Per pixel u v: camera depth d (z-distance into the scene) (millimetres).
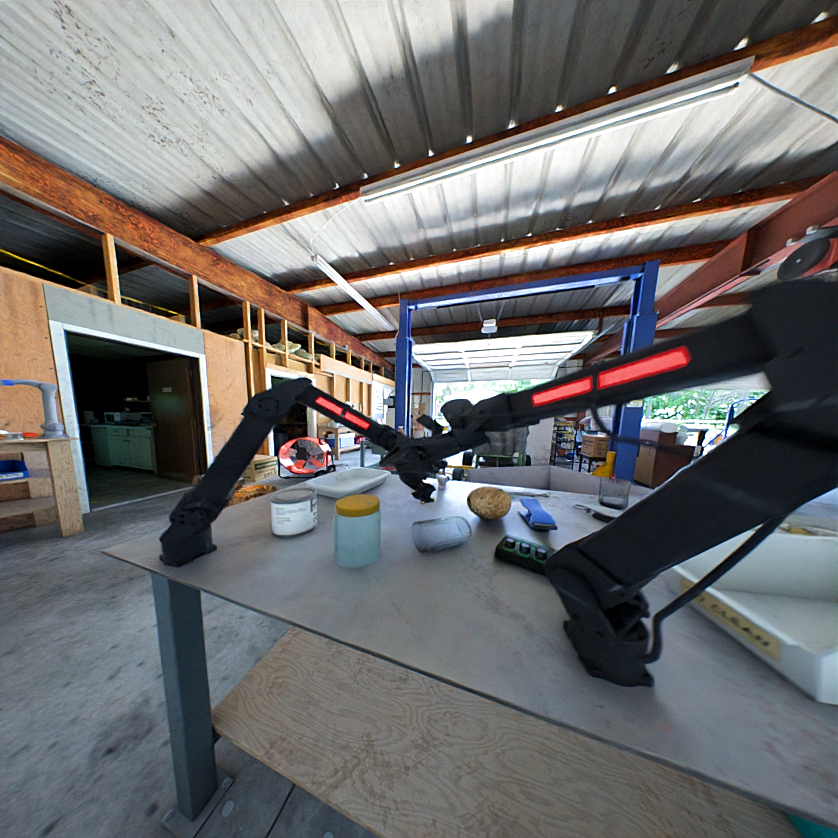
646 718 186
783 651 218
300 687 599
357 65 1387
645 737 175
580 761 477
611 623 216
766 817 413
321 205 2164
